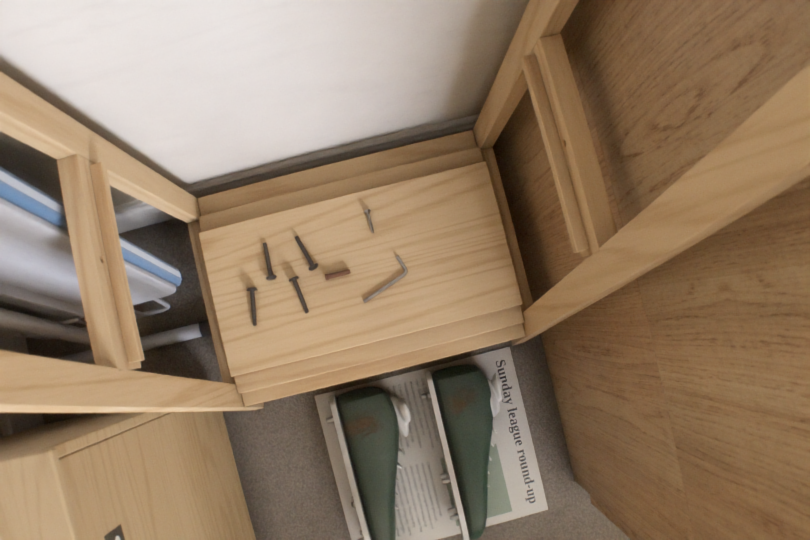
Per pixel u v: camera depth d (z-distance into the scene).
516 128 0.919
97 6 0.439
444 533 1.064
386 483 0.987
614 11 0.510
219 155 0.871
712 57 0.389
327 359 0.927
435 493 1.068
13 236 0.536
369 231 0.922
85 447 0.571
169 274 0.845
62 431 0.697
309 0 0.522
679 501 0.618
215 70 0.606
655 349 0.605
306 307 0.909
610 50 0.540
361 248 0.920
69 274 0.685
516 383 1.082
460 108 0.939
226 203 0.958
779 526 0.428
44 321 0.776
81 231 0.547
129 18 0.469
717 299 0.462
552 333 1.002
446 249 0.922
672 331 0.556
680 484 0.608
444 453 0.994
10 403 0.364
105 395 0.501
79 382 0.462
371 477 0.989
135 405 0.556
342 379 0.944
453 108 0.931
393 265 0.920
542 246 0.939
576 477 1.056
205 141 0.800
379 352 0.929
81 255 0.545
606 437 0.833
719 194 0.335
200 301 1.086
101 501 0.569
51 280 0.688
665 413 0.612
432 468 1.071
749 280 0.412
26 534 0.476
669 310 0.553
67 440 0.540
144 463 0.691
